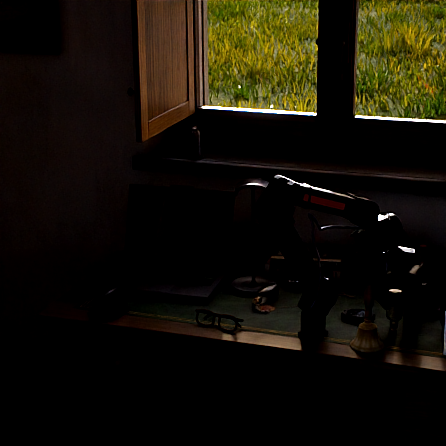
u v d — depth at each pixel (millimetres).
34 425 3560
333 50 3297
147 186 3232
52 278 3704
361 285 3084
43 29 3434
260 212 2603
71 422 3008
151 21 3118
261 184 2991
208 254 3180
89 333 2904
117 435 2929
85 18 3383
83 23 3390
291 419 3547
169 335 2792
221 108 3499
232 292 3044
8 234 3712
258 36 12758
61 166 3565
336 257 3148
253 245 3033
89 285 3110
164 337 2799
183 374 2838
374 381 3333
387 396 3333
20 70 3513
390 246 3098
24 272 3735
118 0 3328
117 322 2855
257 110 3463
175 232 3207
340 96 3331
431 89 9364
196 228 3190
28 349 3823
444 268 3223
